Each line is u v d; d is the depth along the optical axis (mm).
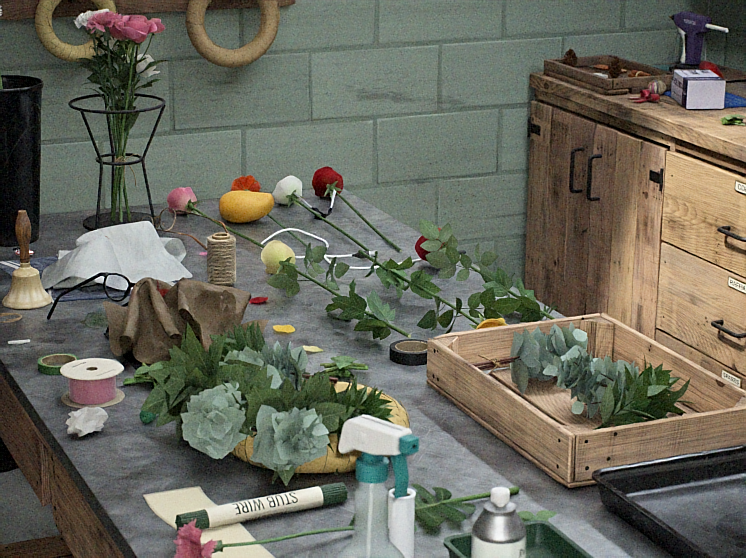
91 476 2218
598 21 5136
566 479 2187
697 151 4353
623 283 4711
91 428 2341
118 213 3454
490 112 5072
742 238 4121
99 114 4601
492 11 4986
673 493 2173
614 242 4731
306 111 4836
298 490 2123
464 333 2548
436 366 2512
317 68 4814
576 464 2182
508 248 5223
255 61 4735
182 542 1926
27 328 2784
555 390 2508
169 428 2378
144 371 2521
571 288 4978
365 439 1721
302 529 2072
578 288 4941
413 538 1944
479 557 1728
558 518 2108
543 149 5040
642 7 5182
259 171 4830
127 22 3255
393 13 4863
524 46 5058
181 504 2136
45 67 4510
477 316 2785
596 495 2175
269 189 4857
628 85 4743
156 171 4707
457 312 2728
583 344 2505
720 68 5158
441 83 4984
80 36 4524
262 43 4623
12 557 3526
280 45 4752
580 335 2500
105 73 3285
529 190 5145
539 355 2483
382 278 3006
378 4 4838
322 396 2212
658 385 2250
